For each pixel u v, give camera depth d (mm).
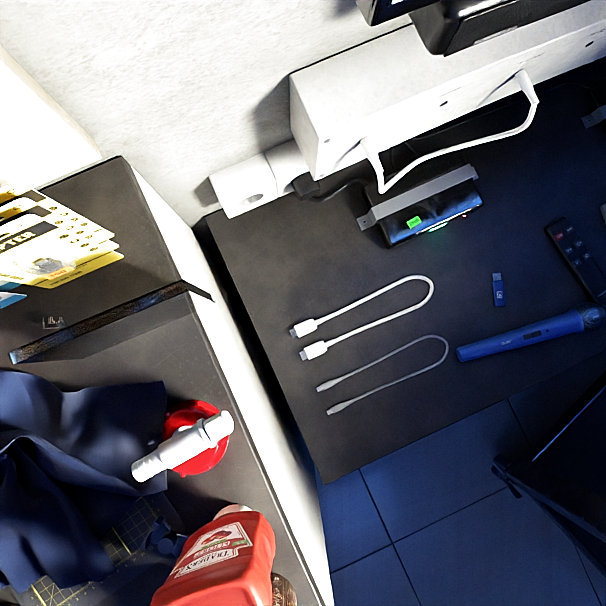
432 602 1310
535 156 839
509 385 808
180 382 495
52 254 369
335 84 504
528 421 1356
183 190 676
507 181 834
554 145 842
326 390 797
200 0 353
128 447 478
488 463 1343
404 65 508
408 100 506
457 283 818
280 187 705
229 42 415
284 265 810
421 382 803
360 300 805
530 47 514
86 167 508
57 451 448
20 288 497
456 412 802
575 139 844
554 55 564
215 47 413
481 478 1339
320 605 484
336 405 789
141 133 492
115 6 323
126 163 516
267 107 554
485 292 818
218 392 496
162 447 431
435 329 811
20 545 455
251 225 813
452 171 793
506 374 809
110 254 429
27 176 435
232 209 705
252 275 807
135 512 482
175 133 521
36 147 400
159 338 498
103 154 498
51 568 449
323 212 819
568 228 814
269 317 803
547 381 1366
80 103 405
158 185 626
